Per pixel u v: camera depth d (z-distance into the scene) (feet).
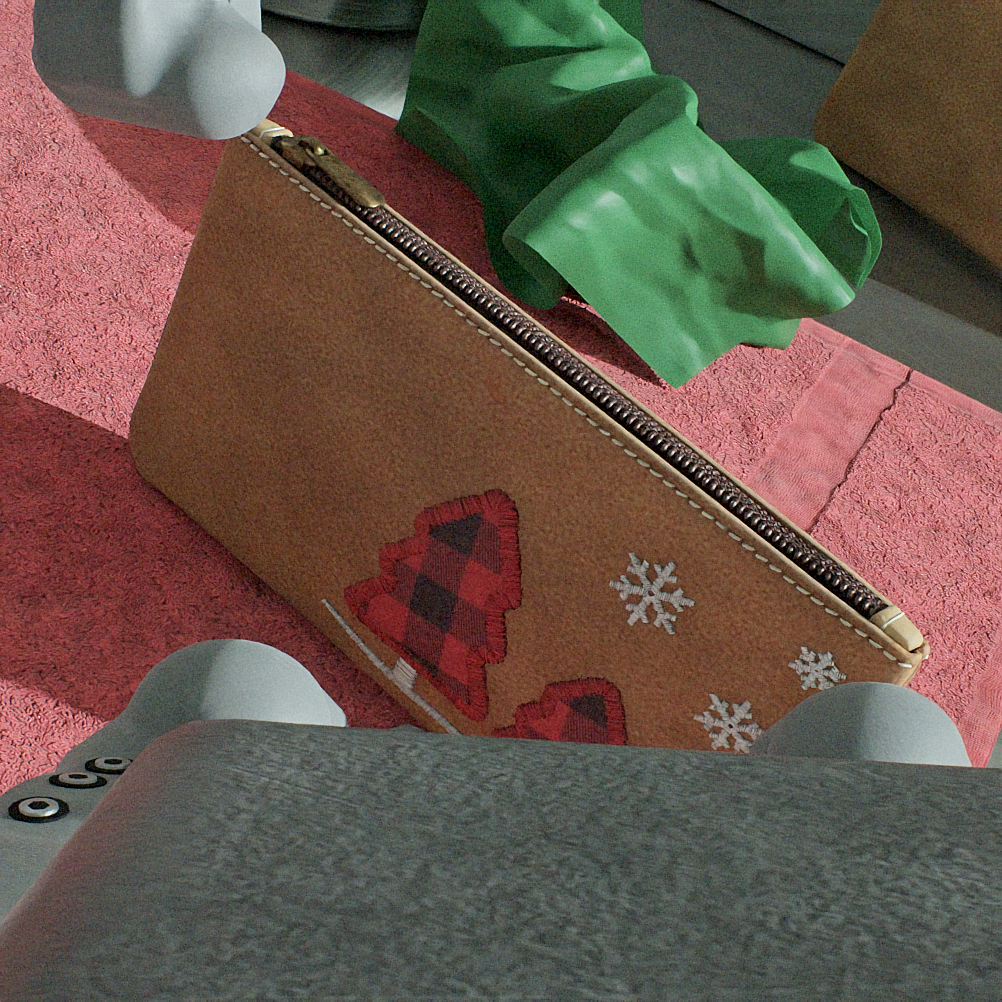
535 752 0.225
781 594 1.183
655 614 1.244
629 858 0.187
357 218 1.310
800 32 2.549
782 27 2.554
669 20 2.501
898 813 0.208
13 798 0.556
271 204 1.352
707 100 2.362
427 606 1.357
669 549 1.223
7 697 1.348
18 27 1.998
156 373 1.503
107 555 1.478
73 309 1.682
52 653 1.390
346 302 1.332
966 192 2.217
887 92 2.259
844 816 0.206
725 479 1.215
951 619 1.728
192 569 1.494
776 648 1.198
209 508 1.488
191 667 0.628
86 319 1.678
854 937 0.168
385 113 2.110
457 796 0.205
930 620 1.718
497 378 1.270
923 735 0.623
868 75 2.277
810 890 0.180
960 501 1.868
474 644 1.341
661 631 1.246
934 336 2.108
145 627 1.436
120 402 1.611
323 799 0.200
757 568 1.187
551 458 1.259
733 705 1.232
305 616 1.461
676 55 2.430
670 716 1.265
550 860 0.185
